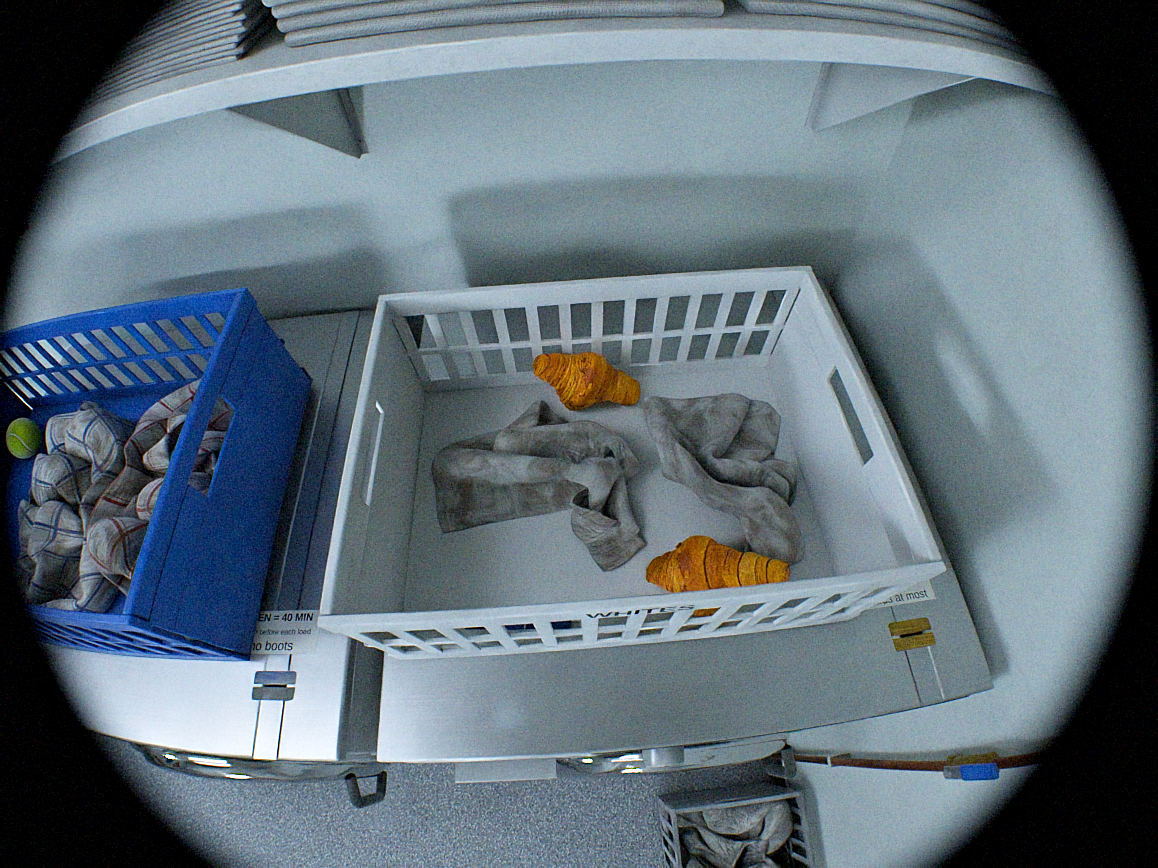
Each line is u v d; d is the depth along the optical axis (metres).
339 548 0.405
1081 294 0.409
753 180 0.705
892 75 0.457
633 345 0.775
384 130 0.608
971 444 0.582
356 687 0.549
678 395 0.704
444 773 1.312
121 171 0.595
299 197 0.673
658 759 0.532
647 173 0.688
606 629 0.455
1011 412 0.515
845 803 0.898
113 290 0.763
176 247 0.713
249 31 0.305
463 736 0.496
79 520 0.563
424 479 0.644
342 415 0.719
